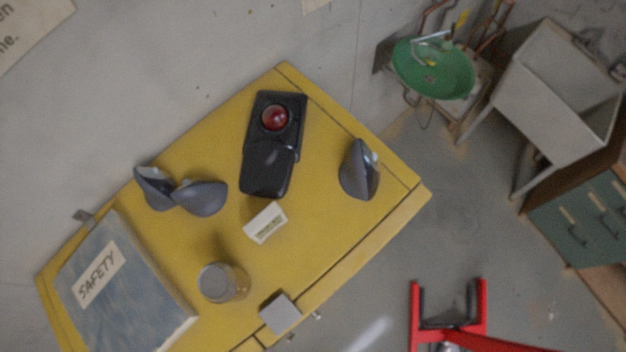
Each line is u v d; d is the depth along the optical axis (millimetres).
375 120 1619
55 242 535
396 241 1628
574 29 1081
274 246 549
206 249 551
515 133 1851
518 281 1469
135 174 537
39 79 312
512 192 1687
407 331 1429
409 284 1530
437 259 1571
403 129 1896
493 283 1484
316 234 554
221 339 483
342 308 1504
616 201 896
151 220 578
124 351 431
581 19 1013
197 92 599
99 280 486
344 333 1449
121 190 608
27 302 555
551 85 1322
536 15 1224
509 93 1183
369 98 1323
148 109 530
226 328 491
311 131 638
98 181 543
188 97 590
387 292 1522
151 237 564
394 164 600
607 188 914
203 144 640
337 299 1524
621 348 1177
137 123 531
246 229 478
